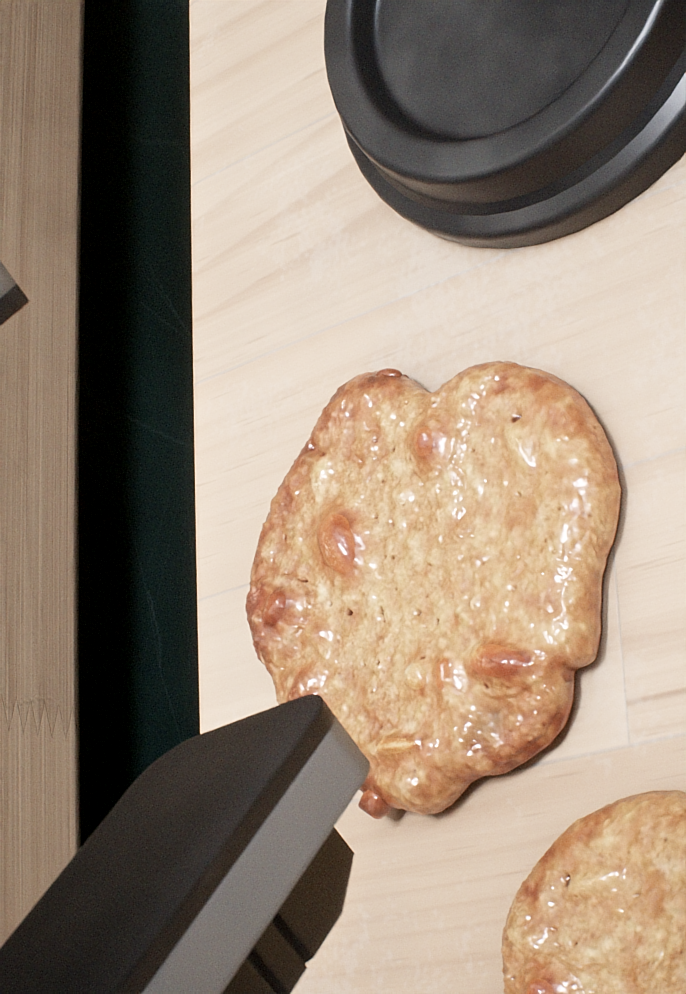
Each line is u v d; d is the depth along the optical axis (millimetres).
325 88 369
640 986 269
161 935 132
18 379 456
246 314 372
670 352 300
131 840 152
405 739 308
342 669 323
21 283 464
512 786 304
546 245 322
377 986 315
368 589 322
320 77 371
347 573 324
